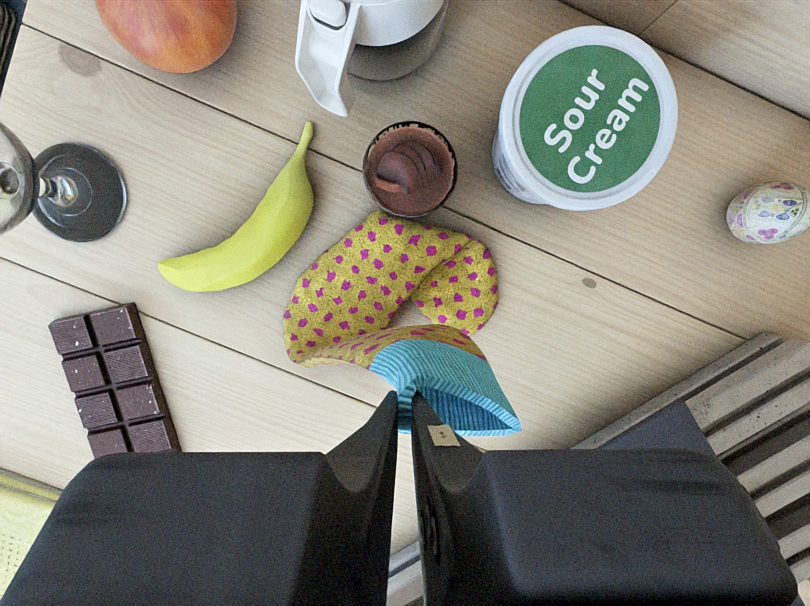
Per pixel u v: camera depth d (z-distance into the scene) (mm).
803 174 323
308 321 323
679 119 316
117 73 305
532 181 237
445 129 314
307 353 306
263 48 304
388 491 102
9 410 338
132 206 318
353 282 319
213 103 309
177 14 247
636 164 238
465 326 326
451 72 308
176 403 340
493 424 160
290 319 322
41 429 341
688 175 321
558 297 333
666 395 338
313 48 220
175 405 340
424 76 308
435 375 136
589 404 346
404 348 150
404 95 310
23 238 320
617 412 347
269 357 336
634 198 323
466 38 305
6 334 330
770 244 330
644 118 235
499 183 320
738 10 254
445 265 320
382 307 319
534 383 342
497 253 327
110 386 332
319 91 262
